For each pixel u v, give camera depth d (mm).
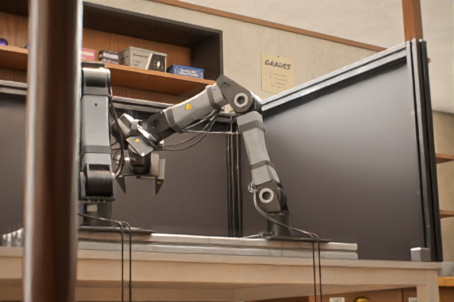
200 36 3831
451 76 7029
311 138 2872
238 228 3158
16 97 2810
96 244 1797
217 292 3032
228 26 4155
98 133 1972
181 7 4012
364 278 2183
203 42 3902
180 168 3109
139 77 3606
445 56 6510
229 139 3235
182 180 3104
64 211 661
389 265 2225
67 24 693
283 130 3009
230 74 4106
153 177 2406
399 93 2541
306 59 4402
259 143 2204
